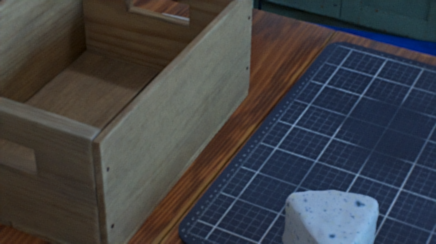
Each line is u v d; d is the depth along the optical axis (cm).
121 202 81.7
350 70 112.2
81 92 105.9
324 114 104.0
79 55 112.3
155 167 86.9
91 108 103.1
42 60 104.6
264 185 93.0
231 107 102.8
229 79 99.7
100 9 108.6
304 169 95.4
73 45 110.3
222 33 93.9
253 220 88.4
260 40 118.8
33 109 78.3
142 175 84.5
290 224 81.4
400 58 114.9
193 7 101.9
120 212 82.1
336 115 103.9
